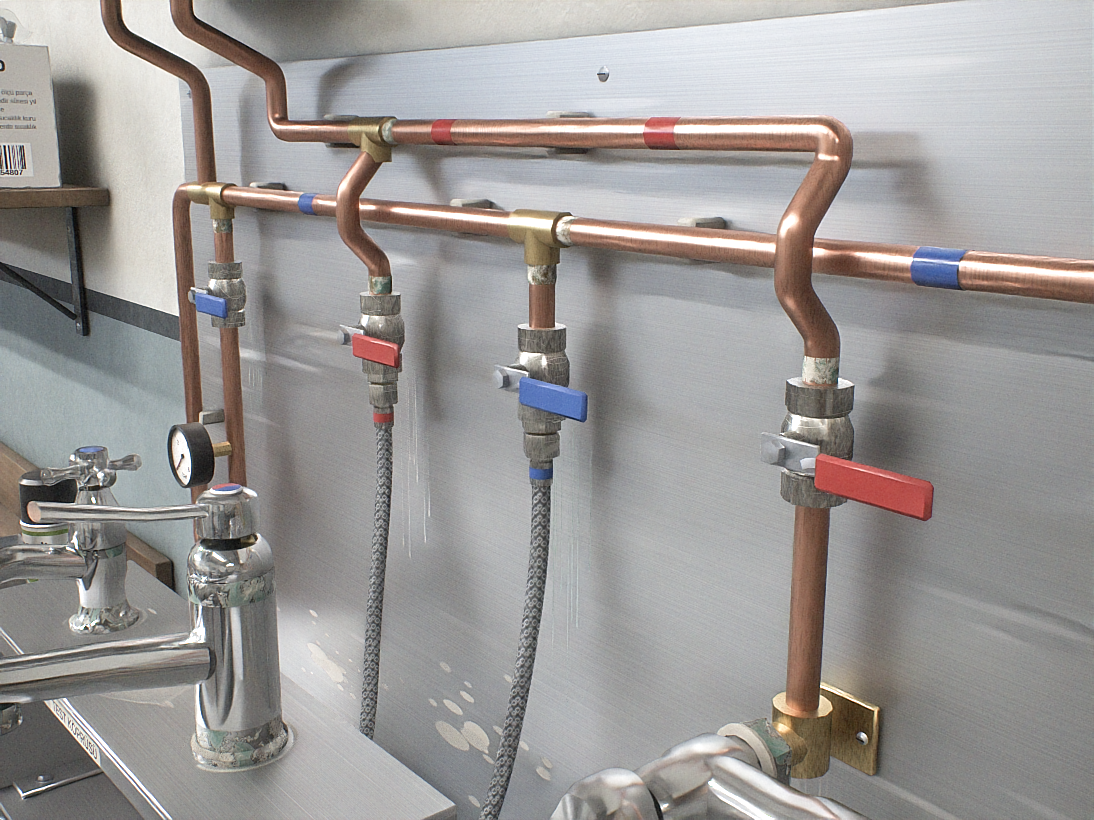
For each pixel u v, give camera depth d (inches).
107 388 52.28
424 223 28.15
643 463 25.09
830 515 21.38
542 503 26.26
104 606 32.38
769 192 21.45
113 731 27.04
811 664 20.77
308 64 33.82
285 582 39.89
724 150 20.84
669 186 23.37
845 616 21.44
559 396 22.93
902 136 19.18
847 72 19.82
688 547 24.38
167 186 43.91
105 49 46.72
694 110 22.59
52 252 55.56
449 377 30.43
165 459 48.00
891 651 20.76
